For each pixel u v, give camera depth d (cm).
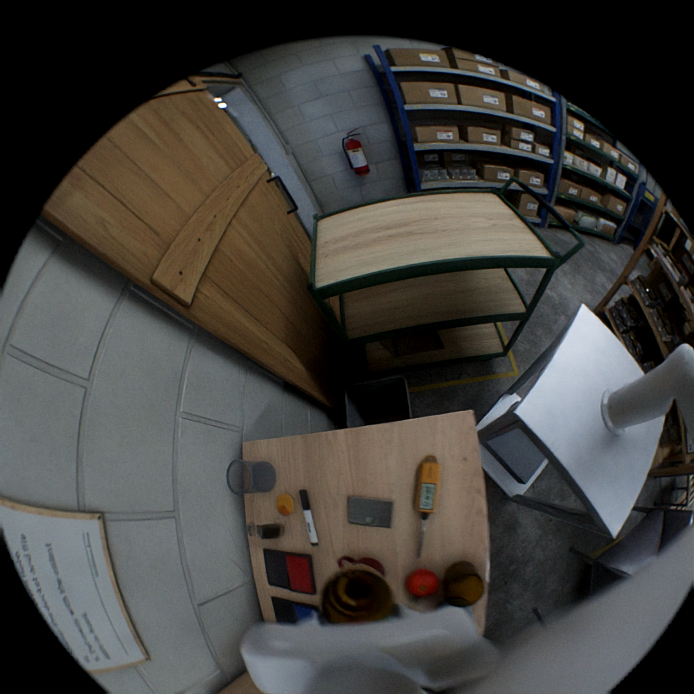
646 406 19.5
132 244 21.3
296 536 49.1
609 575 42.9
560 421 38.0
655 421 25.8
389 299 98.9
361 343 99.8
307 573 44.8
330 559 45.7
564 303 122.8
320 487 50.3
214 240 43.6
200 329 49.7
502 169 92.3
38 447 8.7
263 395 76.0
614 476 29.8
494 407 114.1
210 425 51.2
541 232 139.8
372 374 134.4
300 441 54.3
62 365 14.3
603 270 111.2
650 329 64.7
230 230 51.3
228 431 57.3
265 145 83.2
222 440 54.5
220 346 57.3
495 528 109.8
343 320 100.7
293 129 84.8
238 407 62.8
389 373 134.7
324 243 74.0
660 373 14.6
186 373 45.2
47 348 10.3
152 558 26.1
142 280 26.4
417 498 42.9
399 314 95.6
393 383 117.7
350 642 12.3
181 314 43.1
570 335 40.3
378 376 137.8
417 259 60.3
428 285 95.3
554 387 39.8
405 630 13.3
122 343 27.6
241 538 52.5
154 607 20.6
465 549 38.7
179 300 36.4
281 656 9.2
